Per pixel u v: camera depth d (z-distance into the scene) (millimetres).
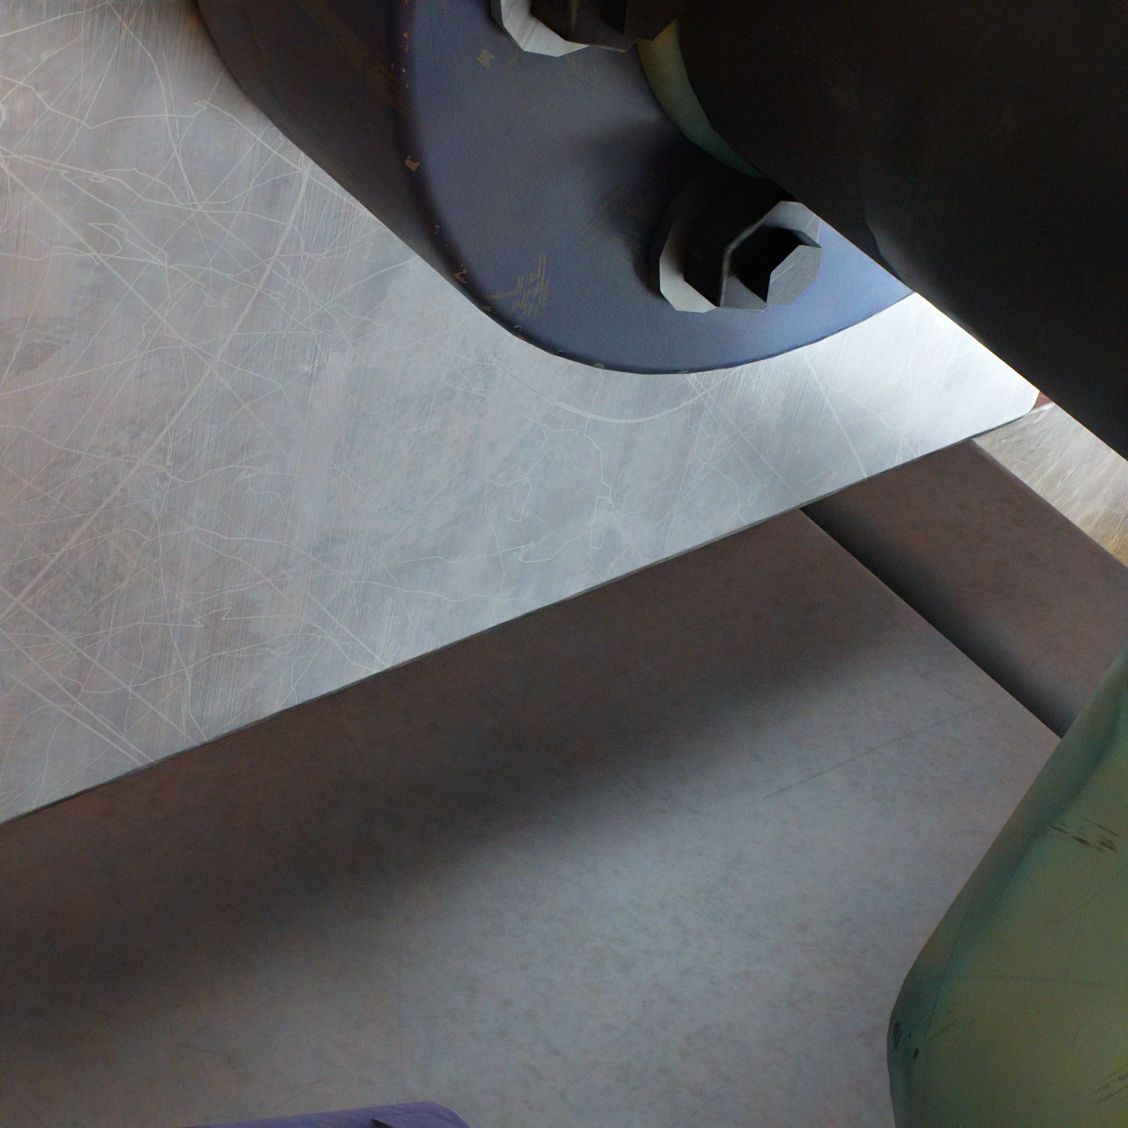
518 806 522
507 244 351
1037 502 624
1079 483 2177
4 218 362
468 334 439
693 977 499
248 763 517
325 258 407
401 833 511
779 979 502
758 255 368
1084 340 304
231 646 449
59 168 363
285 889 496
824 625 575
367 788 518
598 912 506
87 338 386
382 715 533
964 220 310
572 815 523
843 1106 483
